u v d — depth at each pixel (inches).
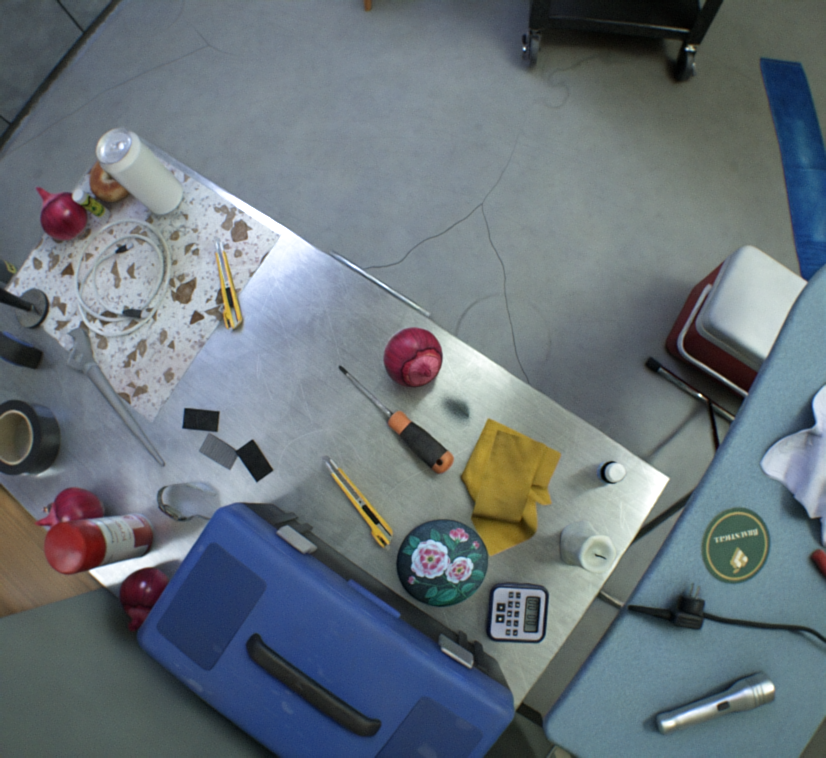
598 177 69.32
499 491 29.72
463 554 28.89
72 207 32.62
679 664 28.25
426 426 31.34
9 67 69.72
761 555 28.79
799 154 67.77
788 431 29.81
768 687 26.03
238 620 23.41
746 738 27.13
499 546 29.88
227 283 33.10
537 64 72.52
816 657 27.54
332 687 22.77
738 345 52.29
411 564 29.04
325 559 26.83
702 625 27.29
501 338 66.94
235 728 26.86
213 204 34.37
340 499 31.03
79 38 78.27
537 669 28.81
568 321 66.70
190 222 34.30
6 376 33.70
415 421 31.42
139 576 28.71
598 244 67.93
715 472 29.85
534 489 30.17
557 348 66.29
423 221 69.91
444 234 69.45
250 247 33.71
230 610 23.50
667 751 27.44
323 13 76.30
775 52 70.77
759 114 69.34
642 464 30.17
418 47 74.15
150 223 34.52
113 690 23.43
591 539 25.54
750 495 29.43
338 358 32.28
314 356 32.40
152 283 33.83
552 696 59.95
